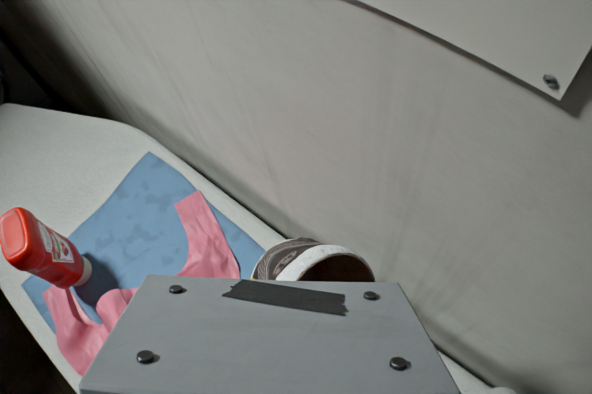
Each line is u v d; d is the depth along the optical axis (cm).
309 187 47.7
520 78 17.0
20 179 73.3
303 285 20.0
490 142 22.3
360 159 34.3
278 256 26.9
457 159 25.6
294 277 23.9
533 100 18.1
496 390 10.9
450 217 31.5
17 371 142.2
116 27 49.9
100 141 75.0
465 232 31.7
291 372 13.7
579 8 12.8
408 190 32.9
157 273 62.5
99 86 89.6
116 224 66.8
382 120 27.9
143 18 41.7
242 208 66.4
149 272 62.7
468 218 29.9
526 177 22.3
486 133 22.0
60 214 68.9
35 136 77.6
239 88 39.5
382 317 17.5
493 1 15.1
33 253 48.6
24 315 61.1
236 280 20.0
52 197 70.6
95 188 70.5
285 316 17.2
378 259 50.8
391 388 13.1
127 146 73.8
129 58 56.6
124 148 73.7
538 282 29.6
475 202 27.7
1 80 160.0
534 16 14.3
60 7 61.2
